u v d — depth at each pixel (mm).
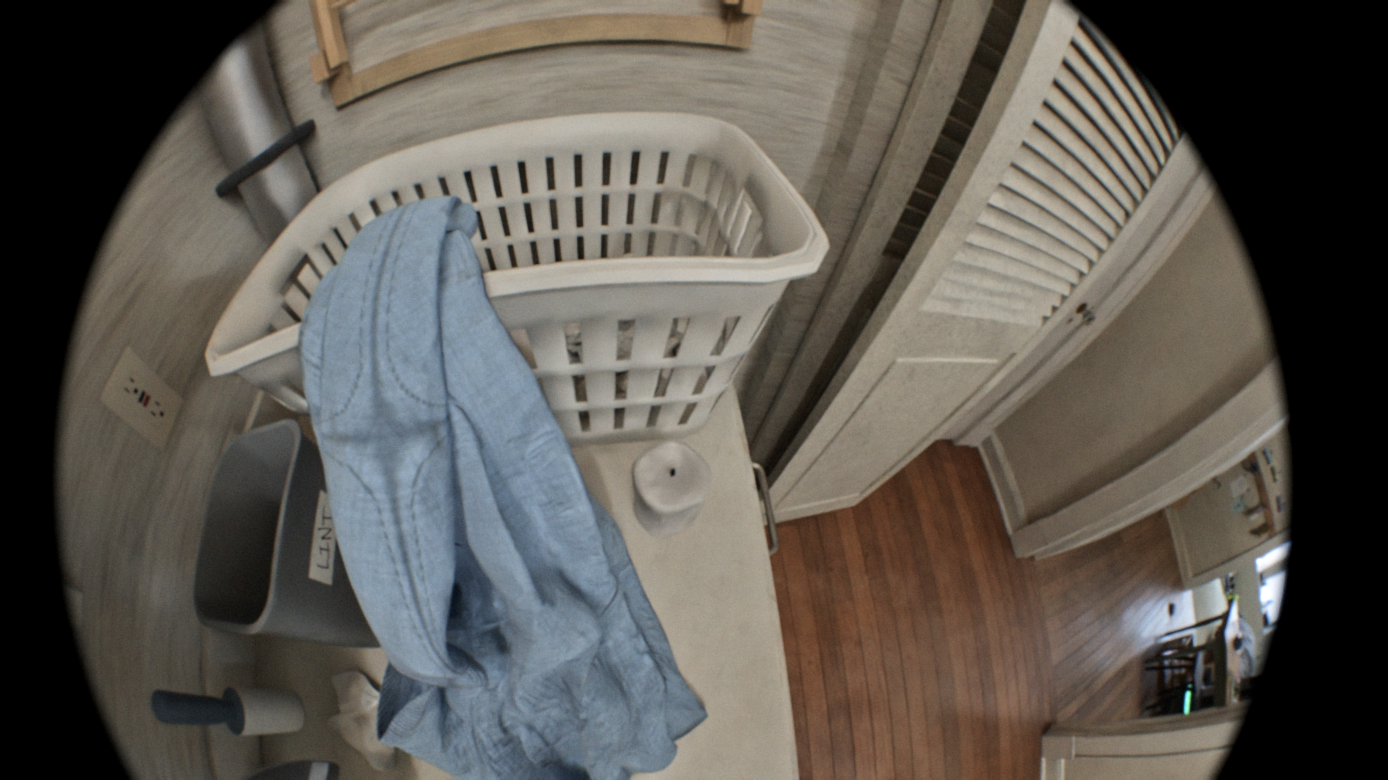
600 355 281
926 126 291
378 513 146
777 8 220
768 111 364
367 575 146
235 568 206
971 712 1097
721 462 443
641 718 282
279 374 203
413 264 150
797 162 437
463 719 266
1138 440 729
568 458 220
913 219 439
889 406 713
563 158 377
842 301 598
